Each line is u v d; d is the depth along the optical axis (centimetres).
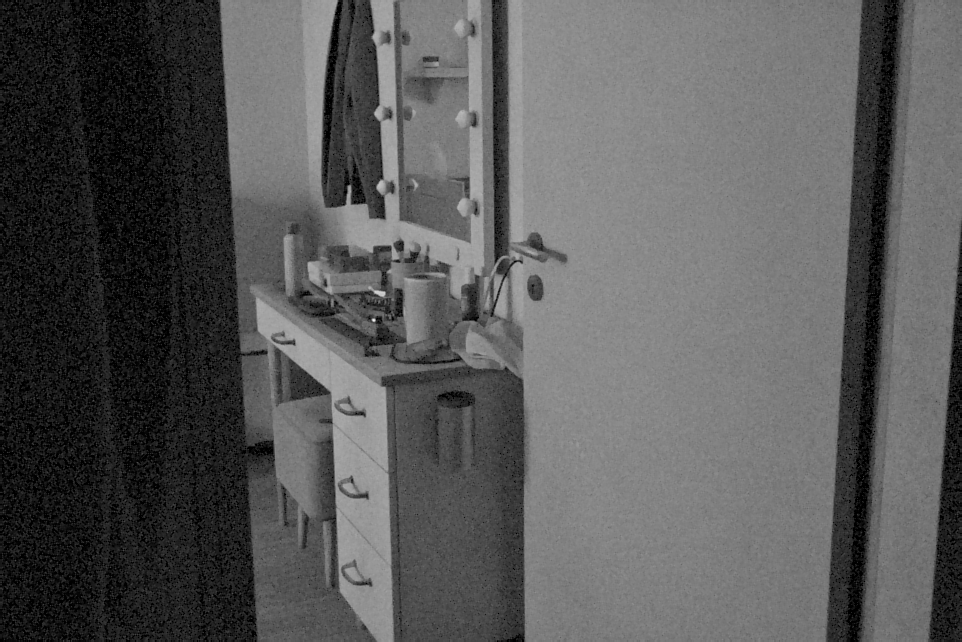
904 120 140.8
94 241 81.3
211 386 98.4
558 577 225.9
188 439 99.5
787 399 158.7
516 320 273.8
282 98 419.2
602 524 208.2
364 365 234.6
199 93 93.4
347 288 309.2
